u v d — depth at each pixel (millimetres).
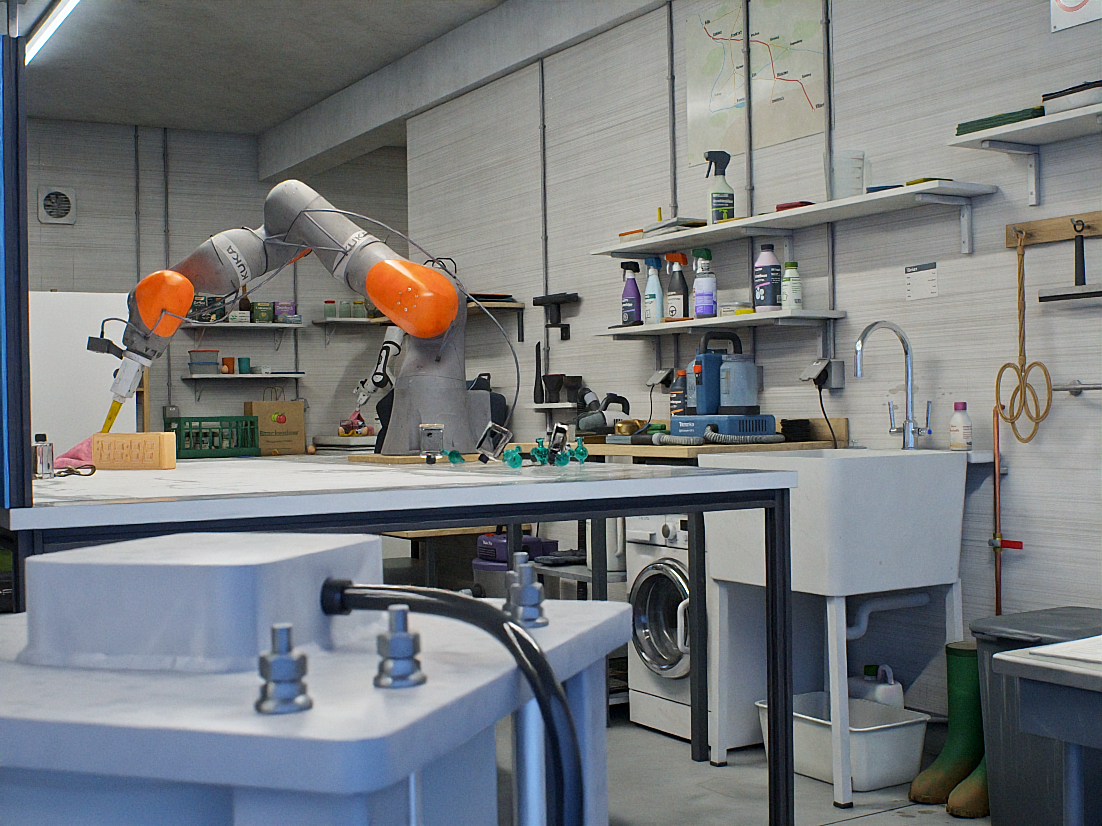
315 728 619
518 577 910
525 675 759
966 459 3613
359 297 8828
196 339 8289
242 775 613
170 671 764
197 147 8301
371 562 900
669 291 4708
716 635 3830
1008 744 3144
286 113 7886
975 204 3737
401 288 3223
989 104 3686
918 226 3918
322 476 2552
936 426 3876
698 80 4776
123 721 639
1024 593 3620
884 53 4016
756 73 4509
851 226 4152
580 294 5462
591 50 5358
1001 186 3659
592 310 5390
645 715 4289
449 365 3297
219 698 689
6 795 714
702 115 4761
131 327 3225
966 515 3788
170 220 8218
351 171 8804
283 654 658
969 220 3740
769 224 4246
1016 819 3137
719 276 4705
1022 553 3624
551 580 5282
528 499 2165
